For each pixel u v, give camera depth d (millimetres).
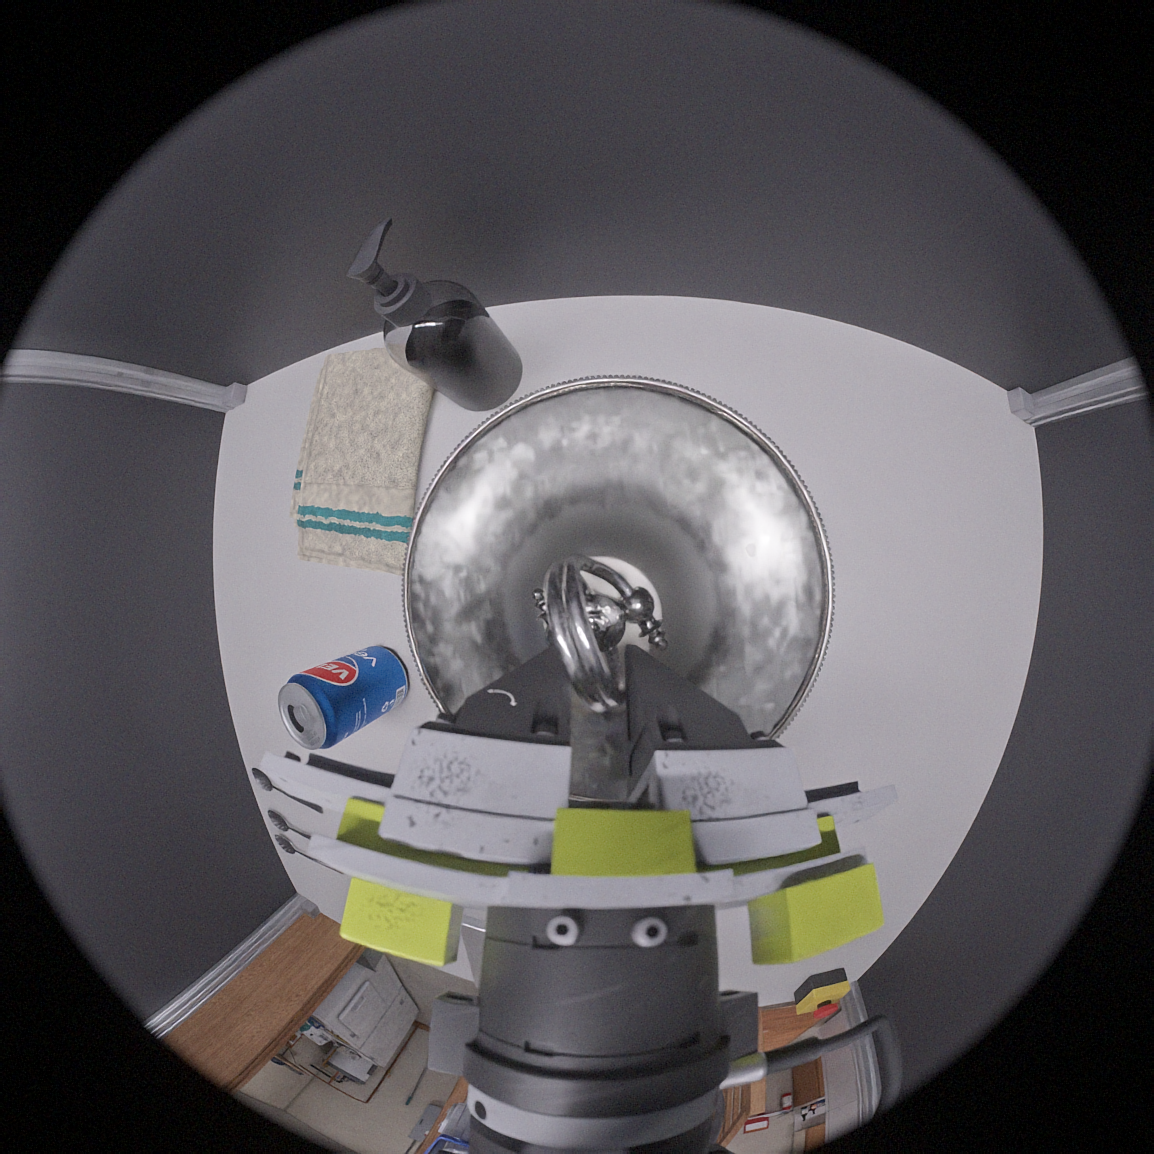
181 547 349
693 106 69
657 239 194
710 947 55
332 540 341
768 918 61
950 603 243
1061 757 121
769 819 78
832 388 250
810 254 167
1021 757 191
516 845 72
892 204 82
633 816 70
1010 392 183
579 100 74
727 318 260
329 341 318
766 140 79
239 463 382
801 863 68
